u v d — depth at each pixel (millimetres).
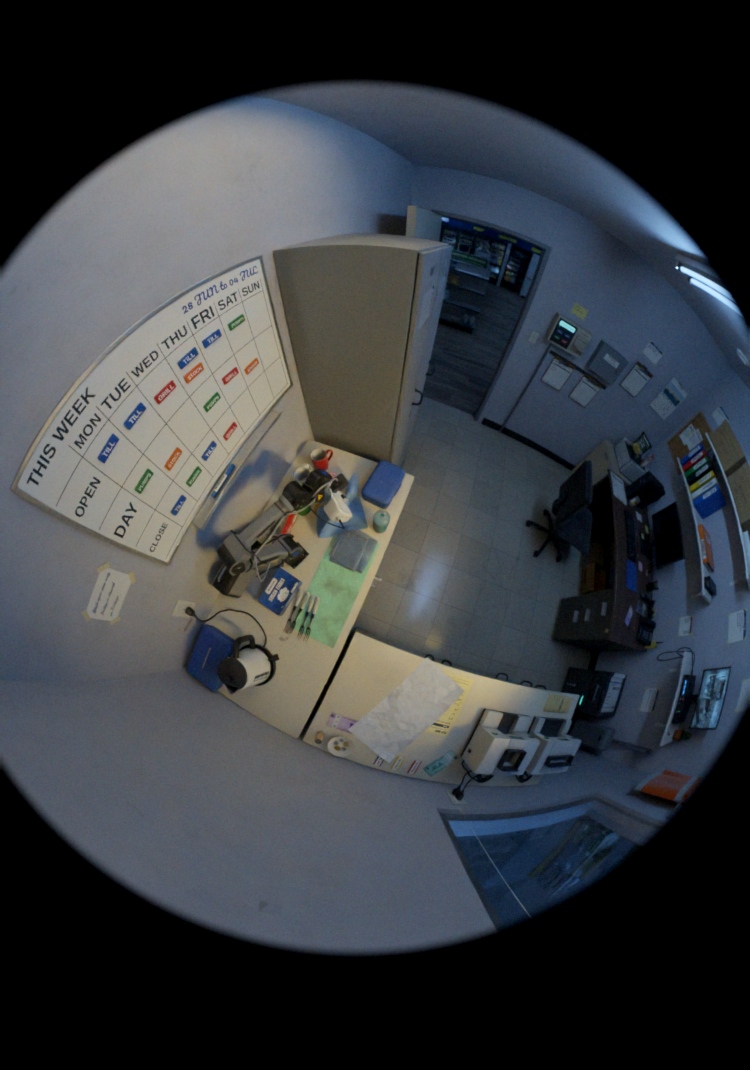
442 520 2037
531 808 343
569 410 1689
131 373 303
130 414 344
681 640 493
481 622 1700
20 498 141
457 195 557
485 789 547
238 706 767
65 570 270
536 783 511
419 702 782
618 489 1324
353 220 554
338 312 590
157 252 175
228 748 481
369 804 431
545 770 448
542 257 718
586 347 1092
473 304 3059
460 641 1654
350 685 821
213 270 325
